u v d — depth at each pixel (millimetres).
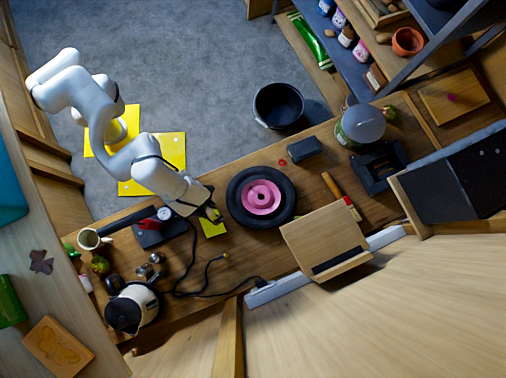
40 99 947
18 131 1736
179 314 1454
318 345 691
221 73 2526
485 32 1488
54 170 1979
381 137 1582
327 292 1068
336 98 2413
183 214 1117
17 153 891
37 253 859
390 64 1607
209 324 1333
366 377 486
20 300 844
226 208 1516
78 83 960
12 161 887
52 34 2515
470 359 403
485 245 792
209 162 2446
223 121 2484
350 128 1429
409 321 607
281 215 1477
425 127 1591
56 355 819
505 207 1014
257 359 756
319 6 2009
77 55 1051
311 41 2365
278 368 659
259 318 1113
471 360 400
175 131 2462
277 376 624
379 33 1624
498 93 1655
